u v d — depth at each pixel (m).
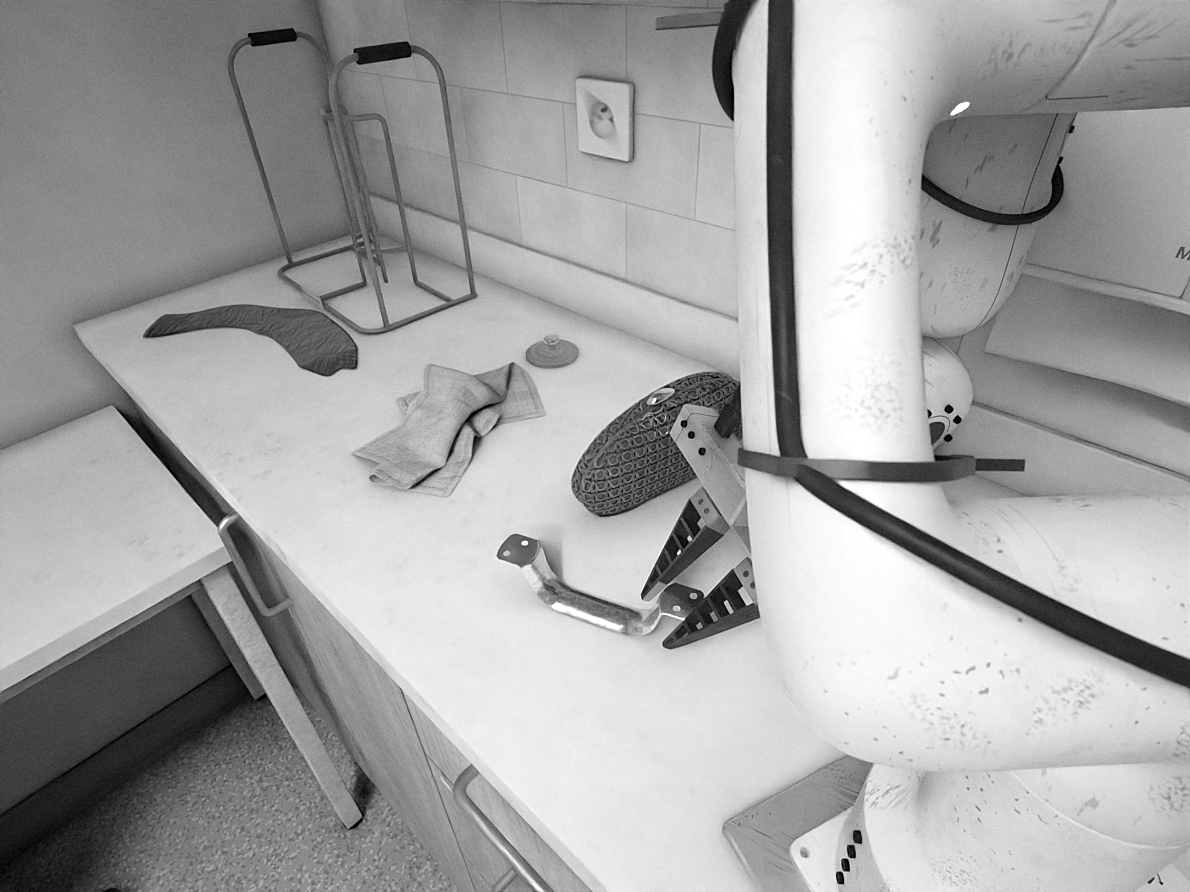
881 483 0.164
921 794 0.311
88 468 0.931
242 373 0.846
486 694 0.474
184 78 0.959
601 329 0.903
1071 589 0.170
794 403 0.167
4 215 0.875
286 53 1.043
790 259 0.163
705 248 0.747
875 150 0.160
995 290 0.318
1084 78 0.188
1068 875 0.239
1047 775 0.225
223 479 0.678
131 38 0.897
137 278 1.019
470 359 0.852
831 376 0.167
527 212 0.928
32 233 0.905
